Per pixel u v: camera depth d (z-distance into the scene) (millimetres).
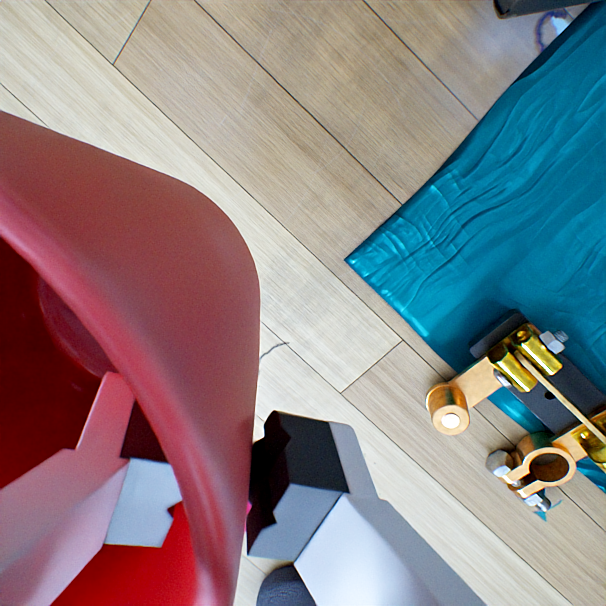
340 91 186
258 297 116
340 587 60
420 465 241
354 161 195
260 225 212
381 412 234
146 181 73
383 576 55
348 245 208
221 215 115
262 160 201
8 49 205
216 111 198
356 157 194
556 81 171
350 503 59
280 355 233
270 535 63
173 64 194
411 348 219
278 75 188
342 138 192
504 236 193
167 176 103
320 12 178
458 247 198
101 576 87
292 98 191
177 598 64
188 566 66
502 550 250
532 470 222
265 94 192
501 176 186
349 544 59
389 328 218
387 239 203
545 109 175
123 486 53
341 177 198
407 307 212
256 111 195
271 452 69
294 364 233
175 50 192
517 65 172
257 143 199
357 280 212
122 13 191
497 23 169
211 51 190
